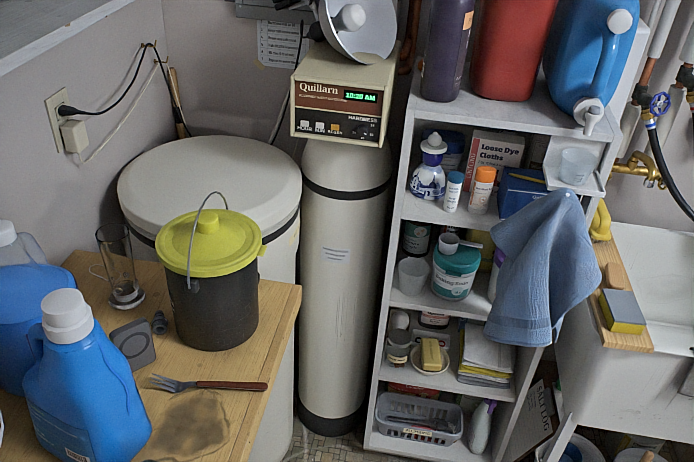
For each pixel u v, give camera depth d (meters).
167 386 1.002
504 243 1.246
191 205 1.270
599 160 1.205
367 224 1.498
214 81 1.632
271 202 1.307
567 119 1.200
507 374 1.655
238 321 1.047
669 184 1.533
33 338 0.818
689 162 1.668
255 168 1.404
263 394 1.000
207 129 1.726
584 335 1.400
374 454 1.964
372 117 1.206
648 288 1.727
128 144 1.465
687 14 1.447
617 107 1.472
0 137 1.009
